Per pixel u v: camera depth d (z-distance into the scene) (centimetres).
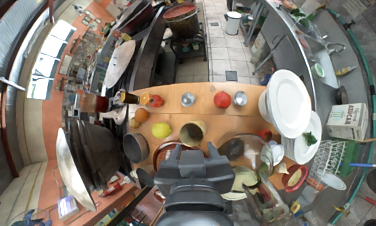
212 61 118.3
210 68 119.4
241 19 79.6
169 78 124.0
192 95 32.4
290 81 12.9
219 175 8.0
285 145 20.2
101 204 47.3
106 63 206.9
